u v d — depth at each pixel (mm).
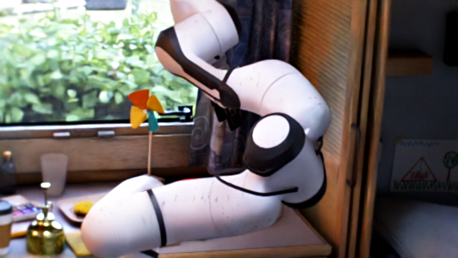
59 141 2968
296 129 2164
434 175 3332
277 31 3003
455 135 3317
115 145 3013
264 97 2300
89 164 3007
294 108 2255
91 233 2199
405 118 3257
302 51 2982
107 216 2195
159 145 3046
